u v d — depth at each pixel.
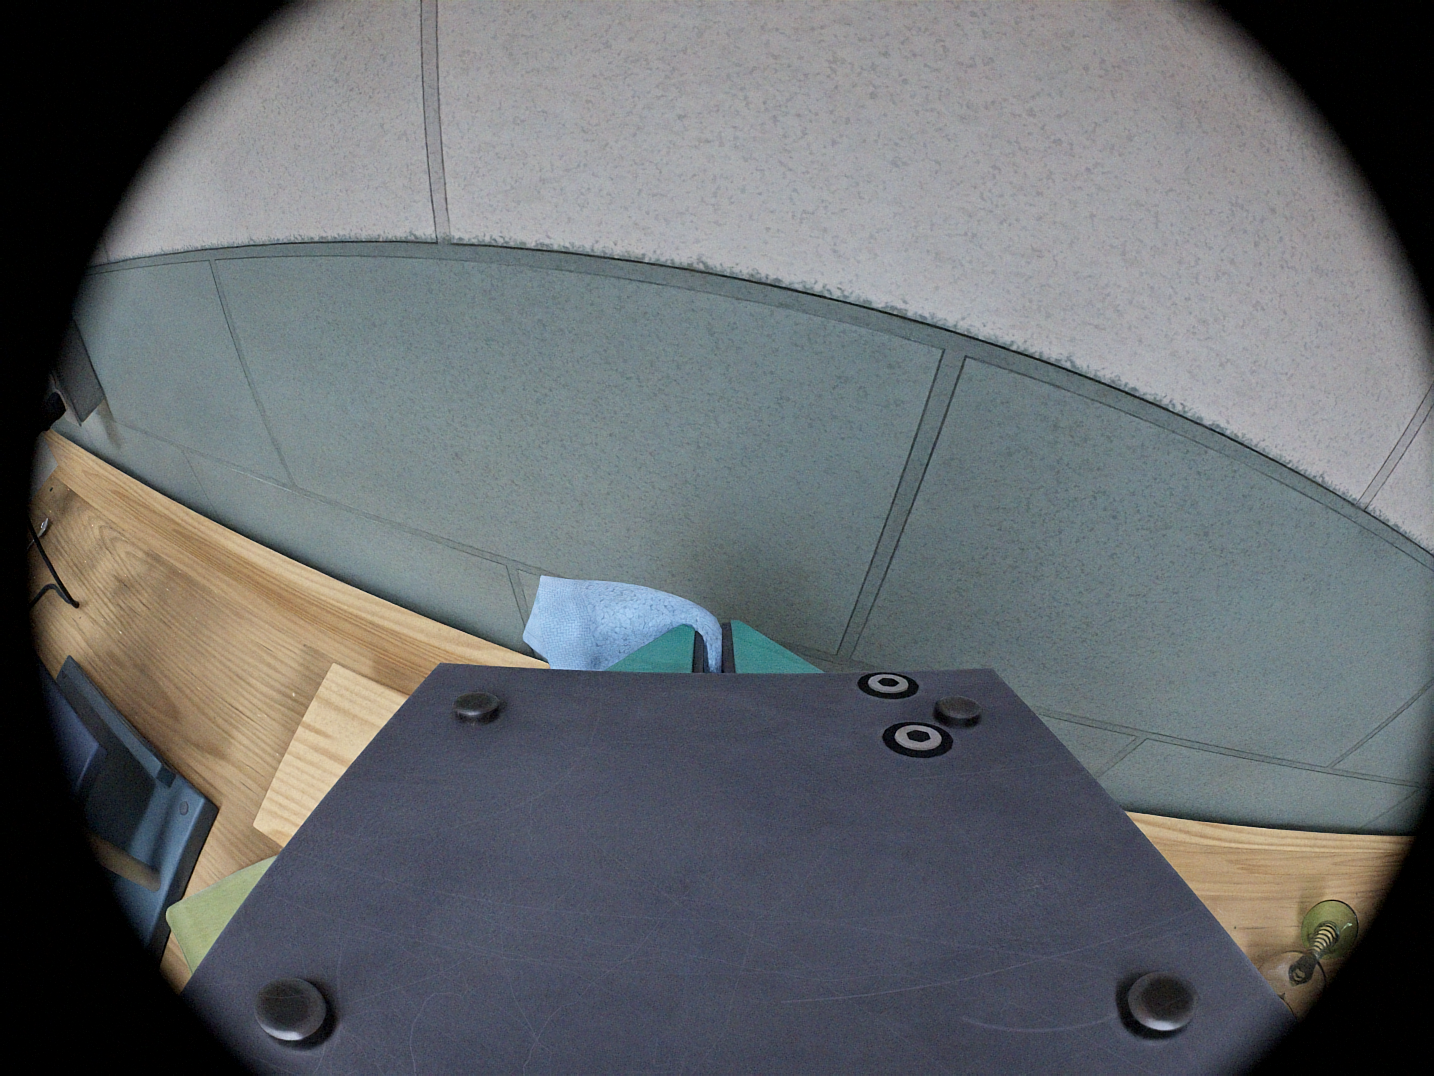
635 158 0.185
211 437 0.391
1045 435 0.223
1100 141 0.139
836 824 0.057
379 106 0.177
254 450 0.383
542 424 0.289
